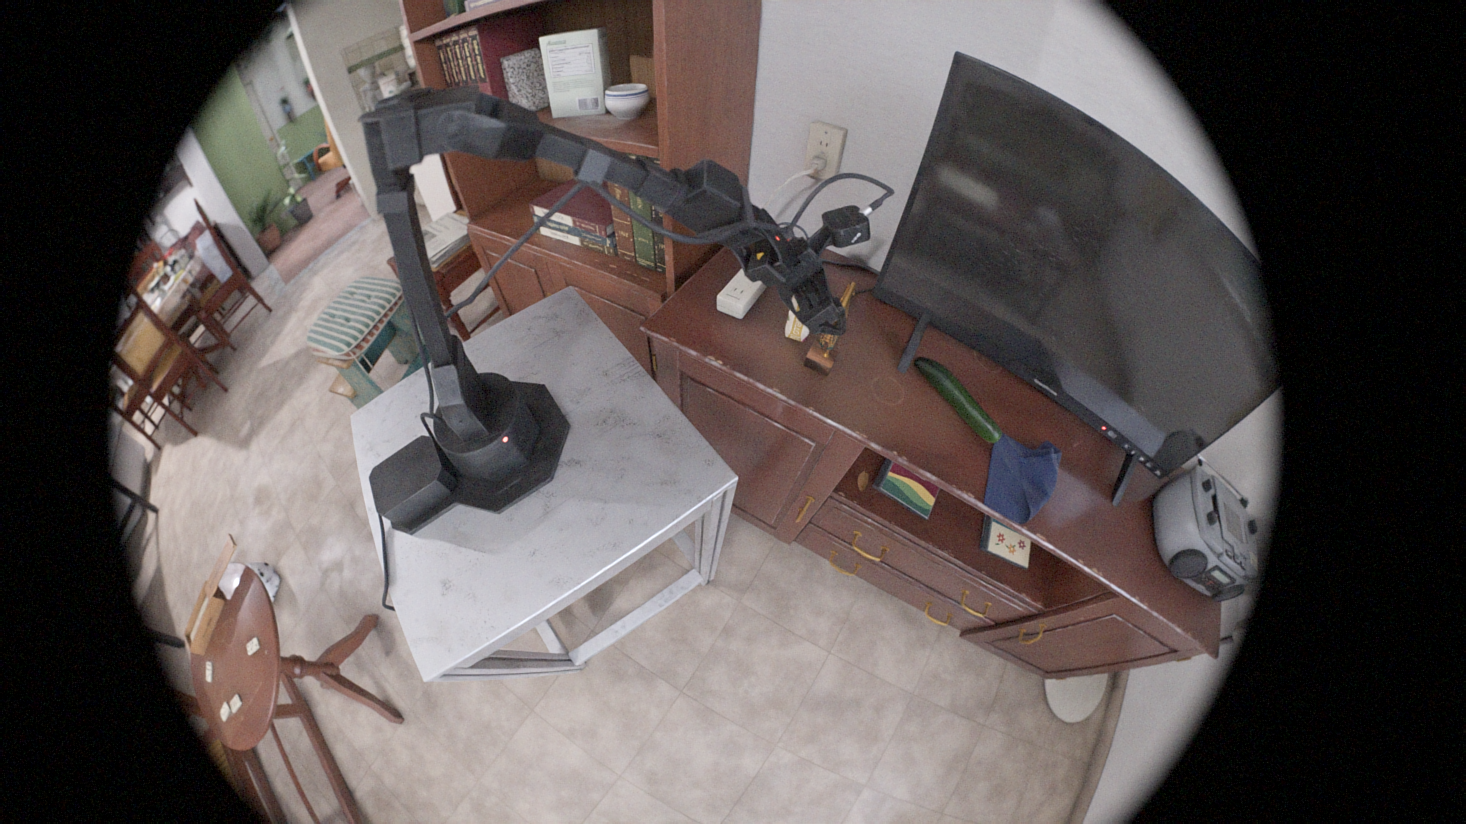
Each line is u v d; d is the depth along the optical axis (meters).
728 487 0.517
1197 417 0.344
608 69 0.641
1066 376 0.507
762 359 0.655
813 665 0.994
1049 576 0.674
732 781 0.823
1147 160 0.221
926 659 0.976
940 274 0.549
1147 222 0.270
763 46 0.578
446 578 0.434
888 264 0.595
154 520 1.018
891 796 0.762
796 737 0.886
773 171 0.805
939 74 0.456
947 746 0.822
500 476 0.494
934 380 0.611
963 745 0.815
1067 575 0.624
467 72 0.656
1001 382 0.640
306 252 2.345
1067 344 0.473
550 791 0.788
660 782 0.822
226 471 1.249
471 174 0.961
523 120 0.220
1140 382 0.407
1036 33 0.294
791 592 1.109
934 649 0.990
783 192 0.835
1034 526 0.491
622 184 0.302
